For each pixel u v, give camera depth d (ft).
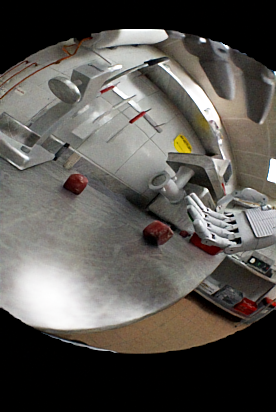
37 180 0.378
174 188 1.660
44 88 0.774
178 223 1.663
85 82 0.416
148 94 1.705
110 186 2.107
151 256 0.382
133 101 1.645
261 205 0.410
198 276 0.349
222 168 4.057
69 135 1.470
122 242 0.379
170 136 2.382
